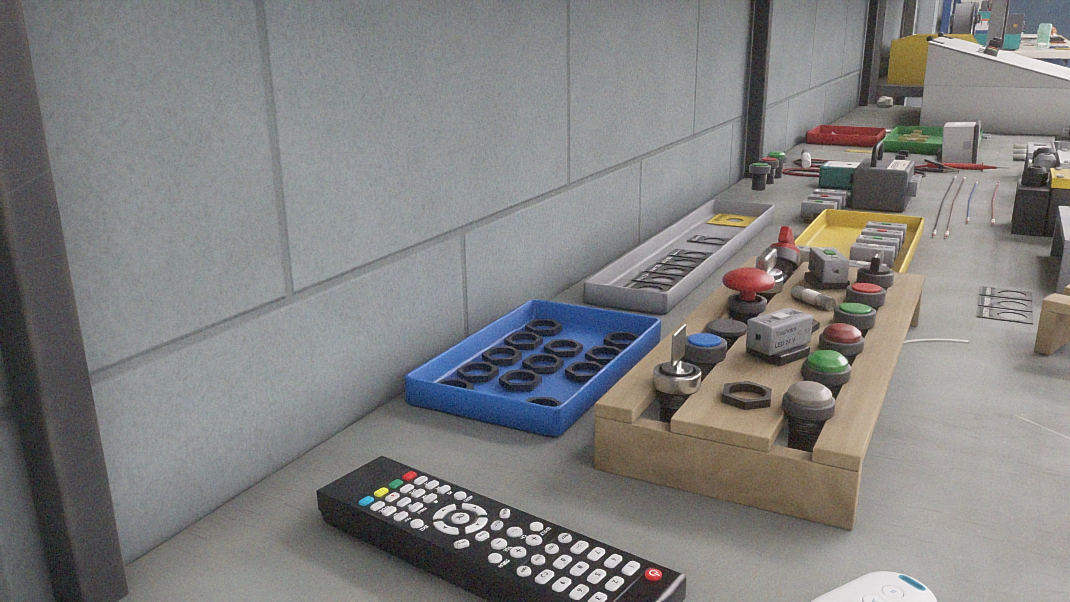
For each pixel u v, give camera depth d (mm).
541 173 823
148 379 458
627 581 400
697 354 581
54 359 376
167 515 481
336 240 576
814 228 1070
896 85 2575
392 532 447
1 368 387
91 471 400
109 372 436
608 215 983
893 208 1205
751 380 556
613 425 525
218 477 511
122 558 422
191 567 450
